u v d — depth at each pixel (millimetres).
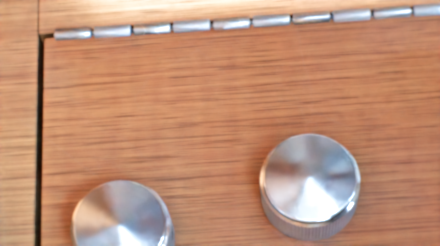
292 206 315
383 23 352
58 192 338
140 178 338
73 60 354
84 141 343
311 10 356
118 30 356
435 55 347
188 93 347
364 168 335
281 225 322
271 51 351
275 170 319
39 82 356
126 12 360
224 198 334
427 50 348
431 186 331
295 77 347
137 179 338
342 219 318
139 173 338
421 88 343
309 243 327
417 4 354
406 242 325
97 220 317
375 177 333
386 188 332
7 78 353
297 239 327
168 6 359
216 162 338
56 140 344
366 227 328
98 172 339
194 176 337
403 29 351
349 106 342
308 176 318
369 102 343
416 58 347
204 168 338
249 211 332
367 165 335
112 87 350
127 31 355
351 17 353
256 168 337
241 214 331
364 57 348
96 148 342
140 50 354
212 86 348
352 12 353
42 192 338
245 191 334
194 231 330
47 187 338
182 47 354
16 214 336
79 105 348
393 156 335
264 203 323
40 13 361
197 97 347
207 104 346
